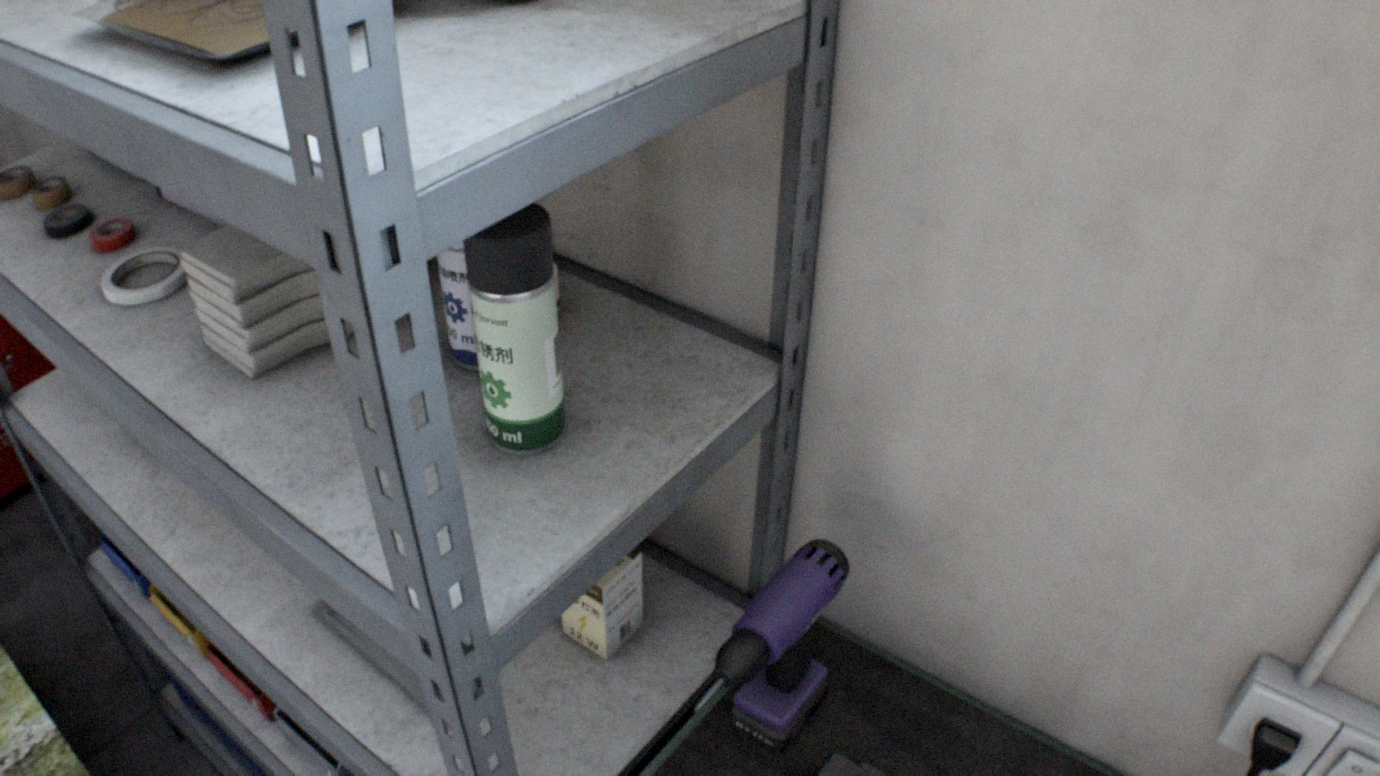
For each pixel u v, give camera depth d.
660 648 1.104
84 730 2.013
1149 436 0.741
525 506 0.772
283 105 0.427
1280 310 0.625
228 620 1.122
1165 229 0.654
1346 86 0.526
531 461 0.812
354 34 0.640
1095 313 0.722
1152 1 0.581
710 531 1.161
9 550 2.437
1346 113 0.534
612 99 0.566
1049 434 0.802
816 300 0.891
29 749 1.091
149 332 0.962
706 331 0.961
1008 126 0.692
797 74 0.776
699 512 1.156
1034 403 0.797
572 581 0.743
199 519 1.253
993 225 0.742
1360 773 0.690
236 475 0.798
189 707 1.905
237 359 0.908
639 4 0.679
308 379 0.898
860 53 0.738
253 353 0.884
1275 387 0.653
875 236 0.816
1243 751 0.769
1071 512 0.826
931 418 0.875
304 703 1.037
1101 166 0.662
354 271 0.458
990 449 0.850
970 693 1.020
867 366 0.892
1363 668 0.702
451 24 0.649
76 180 1.261
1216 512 0.732
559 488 0.788
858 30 0.728
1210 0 0.556
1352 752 0.690
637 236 0.992
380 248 0.461
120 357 0.928
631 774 1.001
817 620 1.102
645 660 1.091
